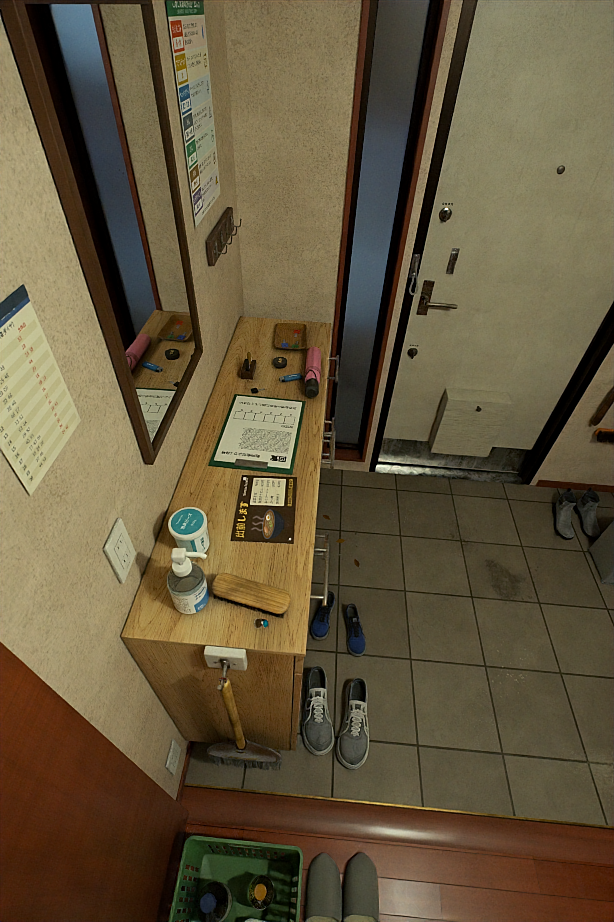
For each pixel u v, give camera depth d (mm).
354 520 2284
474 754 1585
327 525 2256
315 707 1590
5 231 495
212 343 1417
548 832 1439
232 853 1343
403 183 1565
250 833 1411
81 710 758
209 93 1165
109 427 775
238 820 1429
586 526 2274
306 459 1248
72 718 646
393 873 1359
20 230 518
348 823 1435
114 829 835
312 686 1688
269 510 1118
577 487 2479
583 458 2334
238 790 1486
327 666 1776
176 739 1374
